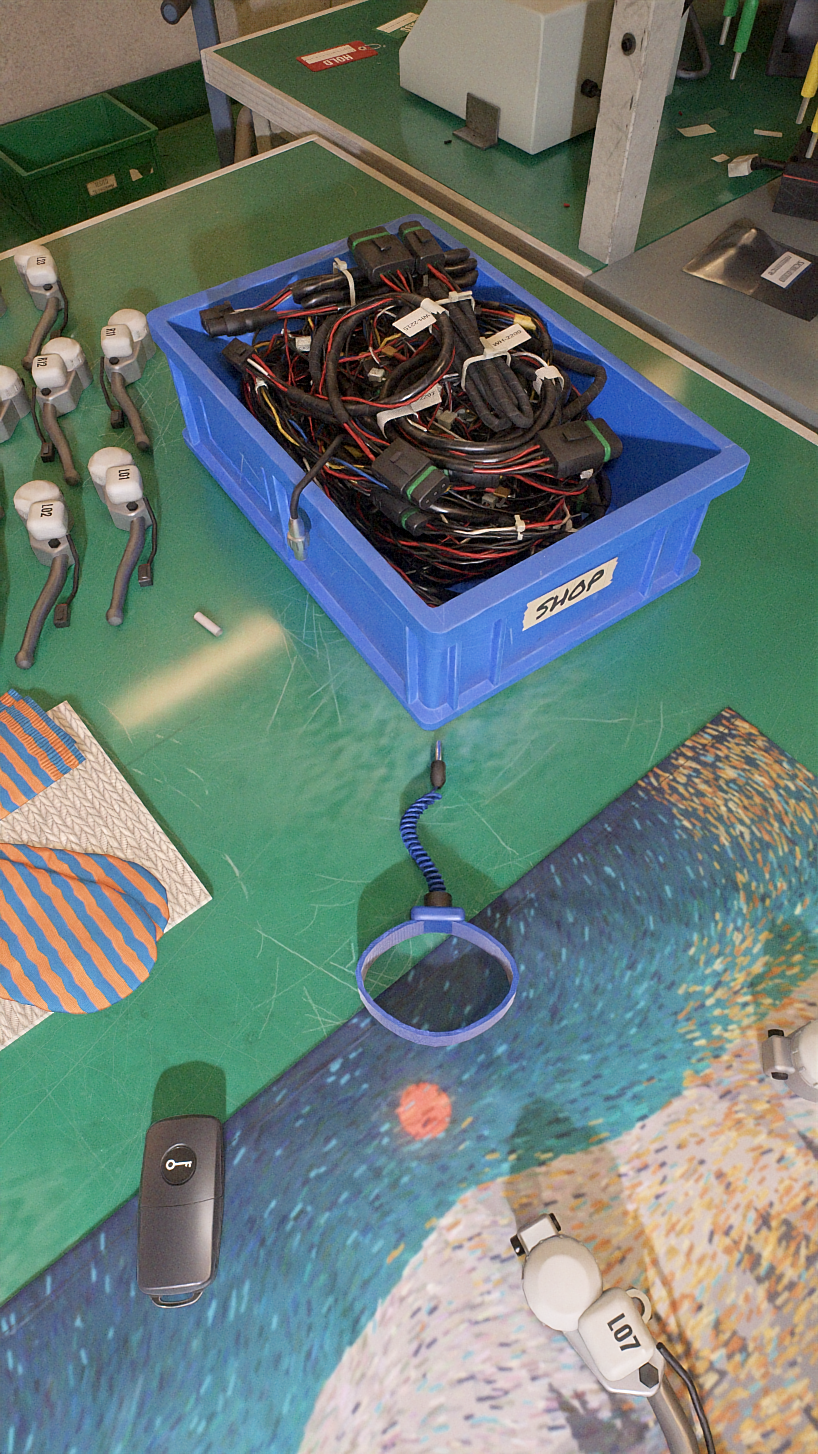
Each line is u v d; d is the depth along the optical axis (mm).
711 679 538
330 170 897
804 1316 359
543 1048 418
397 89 999
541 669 544
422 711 511
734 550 598
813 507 619
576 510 556
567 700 531
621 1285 366
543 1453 336
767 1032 421
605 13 840
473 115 922
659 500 476
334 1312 362
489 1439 339
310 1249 374
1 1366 353
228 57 1053
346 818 489
